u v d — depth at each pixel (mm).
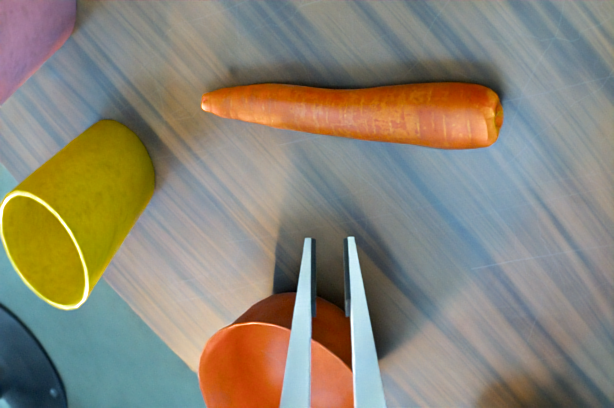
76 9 414
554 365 401
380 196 394
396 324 433
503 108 341
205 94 395
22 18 362
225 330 406
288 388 220
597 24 301
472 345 418
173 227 468
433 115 329
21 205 410
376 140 355
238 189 431
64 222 369
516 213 365
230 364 457
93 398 1676
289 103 365
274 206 426
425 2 332
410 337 433
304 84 379
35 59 384
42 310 1584
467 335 416
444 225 386
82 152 409
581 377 397
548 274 374
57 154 411
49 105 462
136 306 524
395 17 341
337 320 409
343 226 413
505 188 361
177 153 436
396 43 348
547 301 382
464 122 323
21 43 363
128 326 1467
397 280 416
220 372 450
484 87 328
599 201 342
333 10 352
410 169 378
